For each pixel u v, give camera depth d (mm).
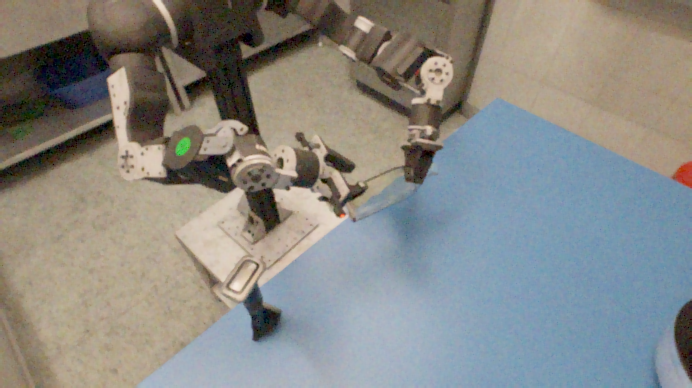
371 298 725
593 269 762
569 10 1609
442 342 671
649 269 761
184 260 1686
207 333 683
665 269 761
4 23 1531
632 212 854
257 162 458
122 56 582
